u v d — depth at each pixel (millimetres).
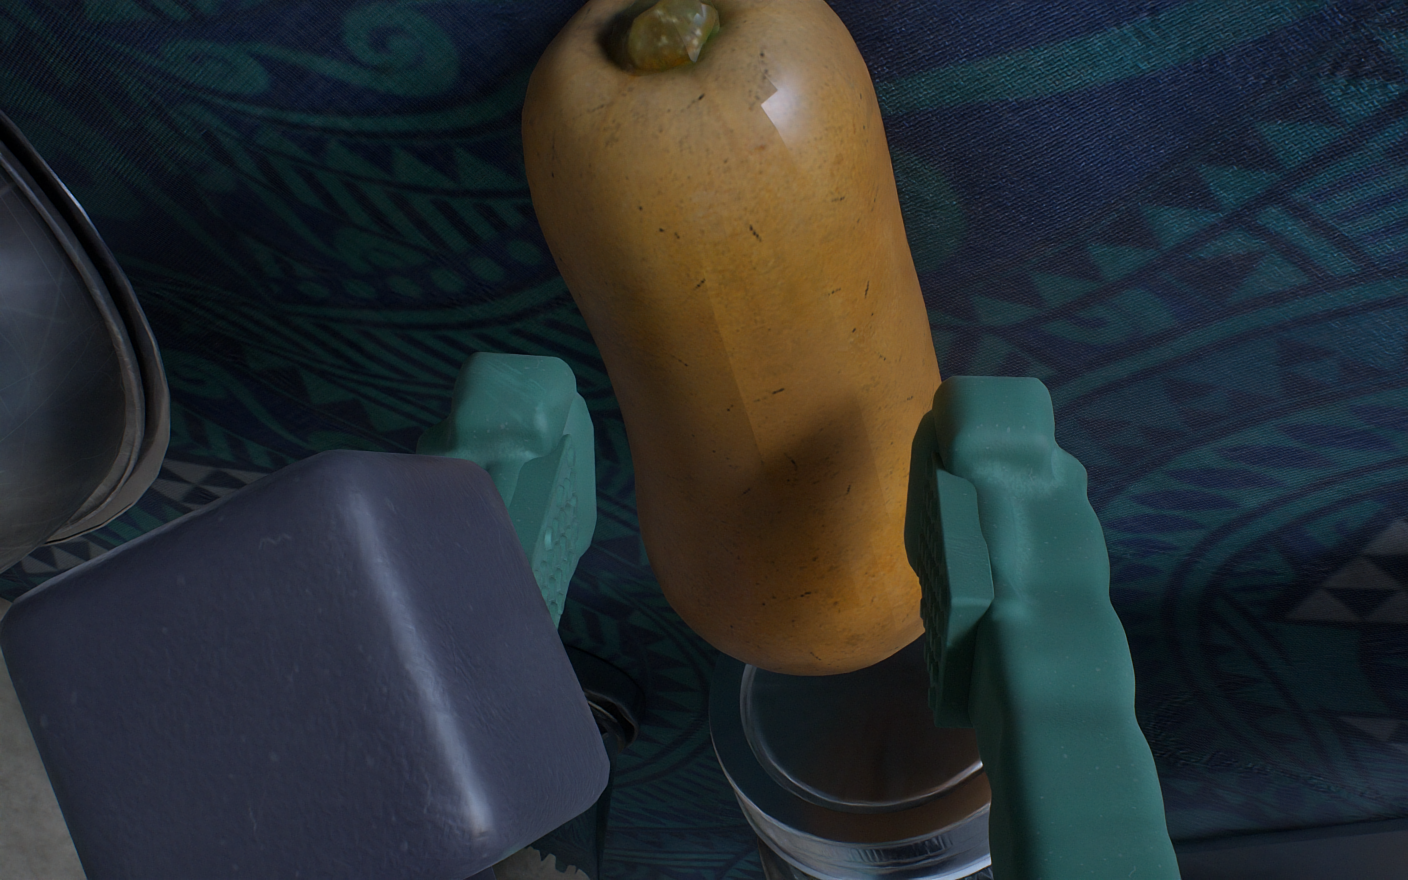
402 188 315
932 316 311
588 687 466
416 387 372
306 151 313
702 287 238
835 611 292
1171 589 373
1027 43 251
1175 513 348
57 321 302
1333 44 240
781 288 241
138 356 326
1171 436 325
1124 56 249
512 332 345
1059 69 254
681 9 229
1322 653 380
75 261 296
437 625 97
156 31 295
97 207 344
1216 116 256
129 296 307
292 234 336
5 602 537
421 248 329
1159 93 254
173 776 96
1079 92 257
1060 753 199
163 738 97
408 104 295
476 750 95
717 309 241
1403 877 471
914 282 269
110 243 354
